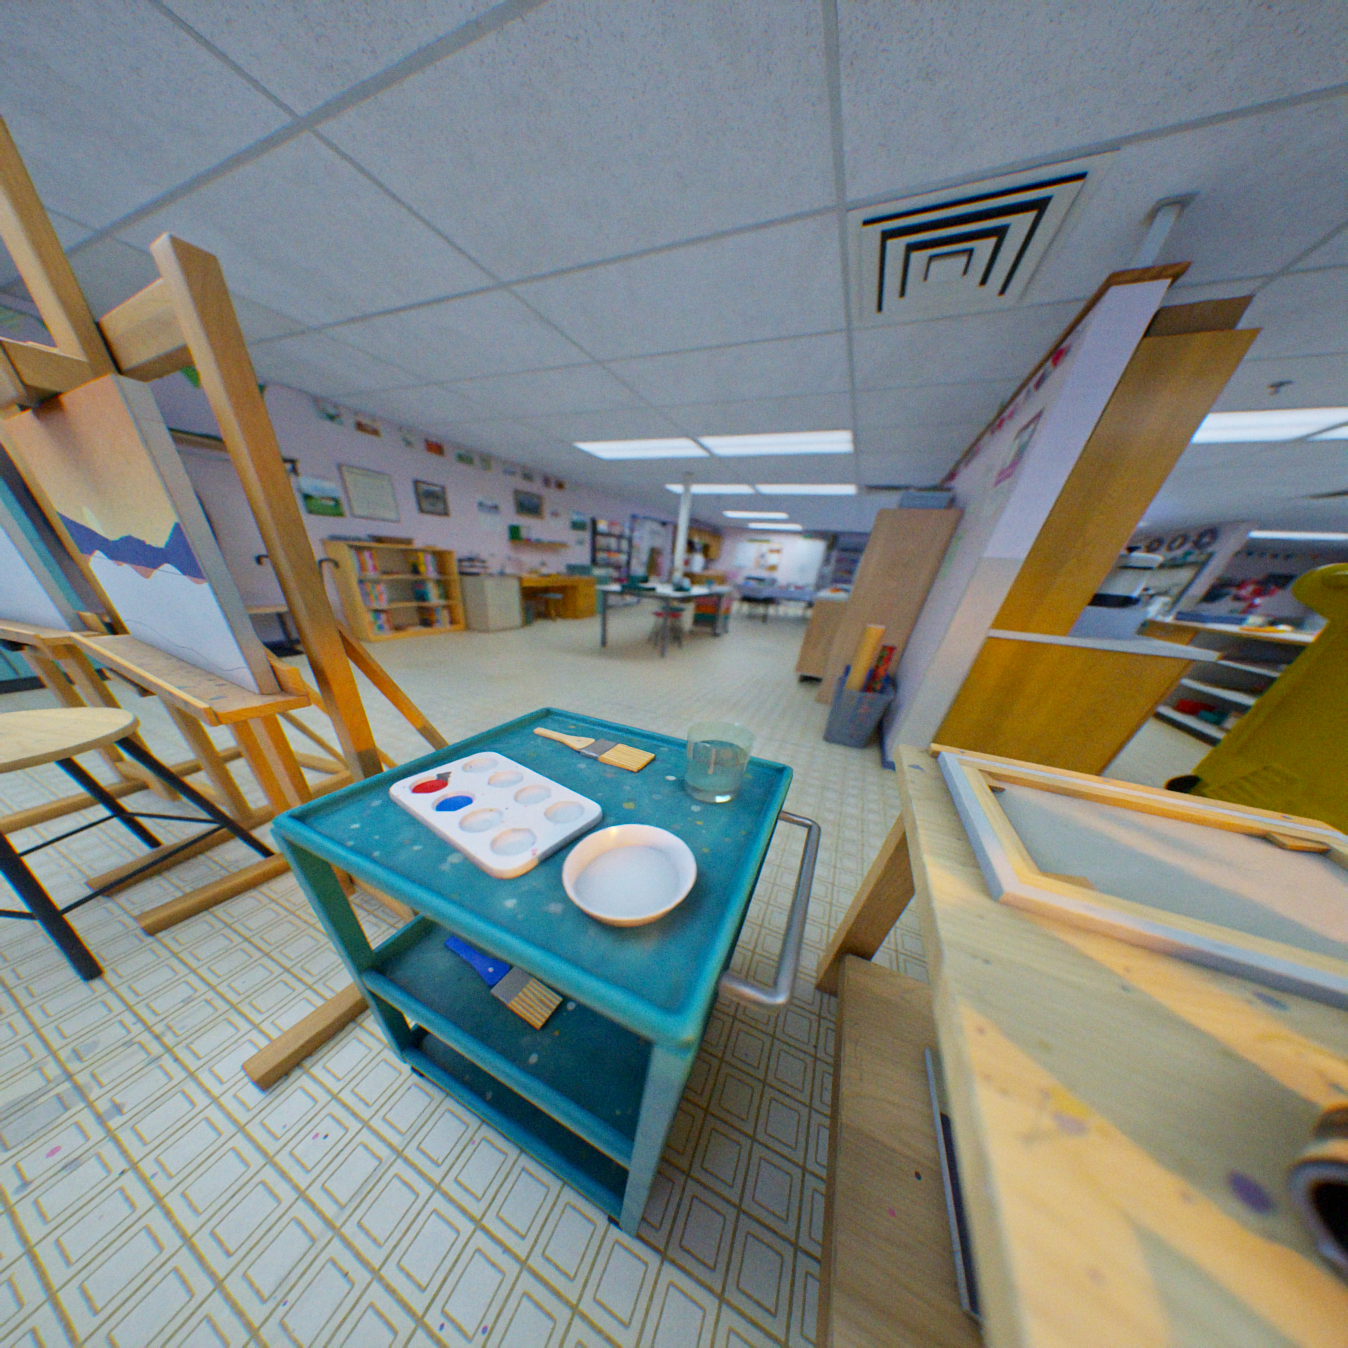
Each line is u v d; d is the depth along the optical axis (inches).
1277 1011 10.13
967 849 15.44
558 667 119.58
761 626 238.90
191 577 16.91
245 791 51.79
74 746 26.78
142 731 64.78
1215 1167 7.24
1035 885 12.99
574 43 30.02
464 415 116.46
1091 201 39.10
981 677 59.70
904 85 31.06
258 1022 27.50
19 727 28.37
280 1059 24.44
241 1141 22.09
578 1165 20.36
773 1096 25.67
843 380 78.60
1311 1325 5.71
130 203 48.25
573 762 20.90
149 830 43.98
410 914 30.02
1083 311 44.34
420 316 67.54
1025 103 31.62
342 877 34.00
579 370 82.81
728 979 11.46
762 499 217.87
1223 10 25.87
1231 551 182.52
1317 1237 6.15
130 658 22.71
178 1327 16.83
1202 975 10.95
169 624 21.36
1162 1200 6.79
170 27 30.90
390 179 42.44
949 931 11.74
